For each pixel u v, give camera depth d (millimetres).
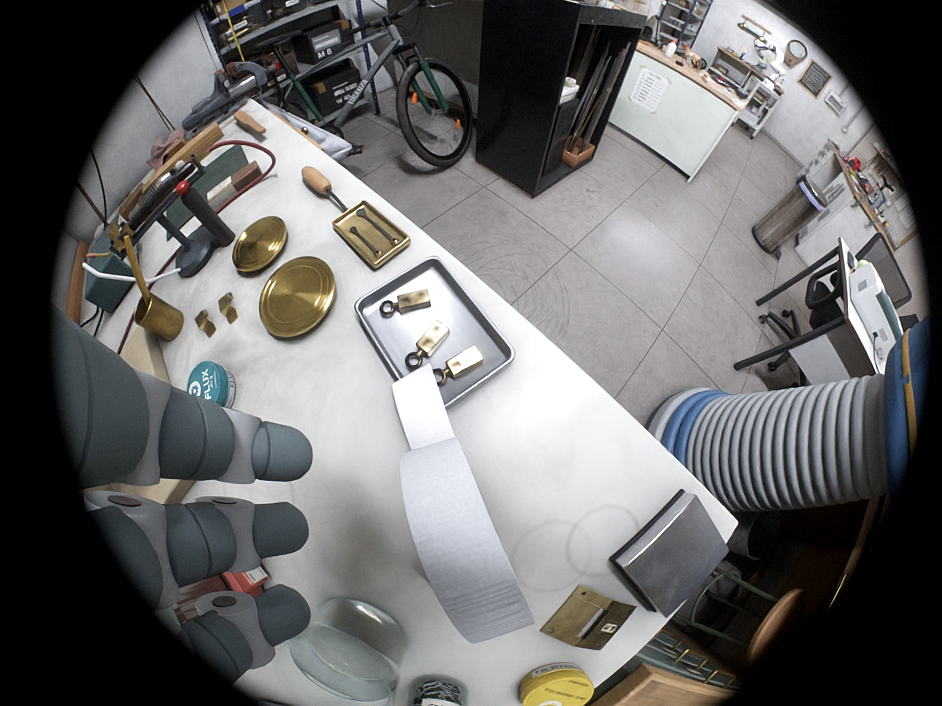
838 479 320
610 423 257
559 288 1337
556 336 1255
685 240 1531
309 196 332
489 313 287
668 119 1500
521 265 1366
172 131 376
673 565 186
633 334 1284
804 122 2012
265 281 285
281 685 113
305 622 65
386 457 235
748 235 1648
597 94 1287
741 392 1217
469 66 1301
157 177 319
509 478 236
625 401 1174
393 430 244
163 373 223
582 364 1219
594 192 1591
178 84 291
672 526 200
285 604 64
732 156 2096
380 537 209
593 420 258
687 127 1442
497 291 1310
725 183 1856
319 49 1065
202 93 374
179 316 251
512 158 1385
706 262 1489
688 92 1238
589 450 248
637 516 227
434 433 218
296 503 211
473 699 143
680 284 1409
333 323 273
